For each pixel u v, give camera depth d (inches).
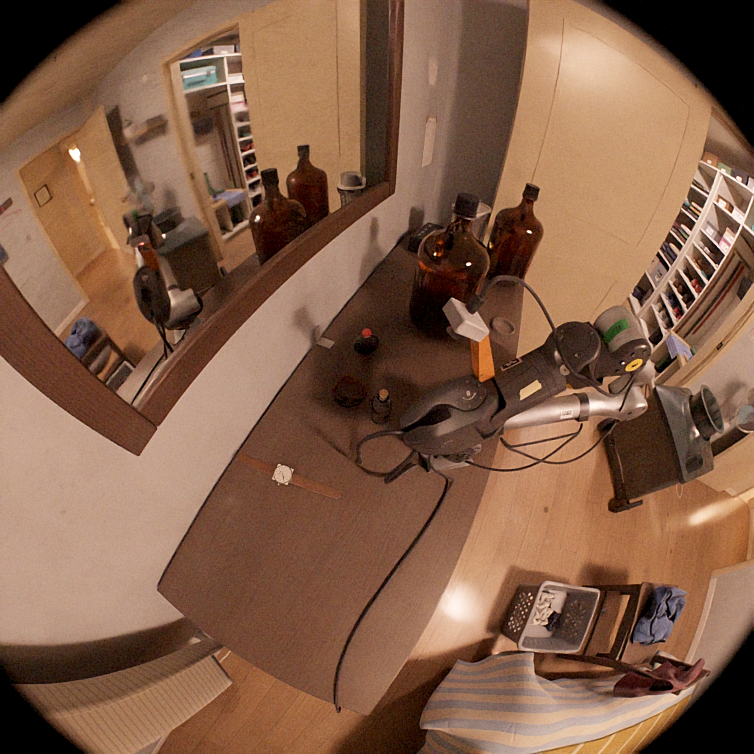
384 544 17.61
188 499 17.18
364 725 24.31
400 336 27.31
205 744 15.35
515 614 33.70
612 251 30.72
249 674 29.86
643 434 38.57
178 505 16.21
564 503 46.82
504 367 12.36
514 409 11.89
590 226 29.24
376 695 11.22
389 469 20.51
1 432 4.05
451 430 12.19
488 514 47.13
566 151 21.31
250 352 18.63
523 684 18.23
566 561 40.14
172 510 15.68
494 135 29.40
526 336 53.65
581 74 9.76
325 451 21.25
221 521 18.08
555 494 48.07
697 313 43.03
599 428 53.06
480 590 39.44
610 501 45.52
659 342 61.71
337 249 23.42
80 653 5.68
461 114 28.62
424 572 16.45
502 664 25.15
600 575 36.79
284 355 23.13
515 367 11.85
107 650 8.50
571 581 37.58
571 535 42.94
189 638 21.32
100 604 9.04
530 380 11.24
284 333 21.73
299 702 27.21
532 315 48.53
